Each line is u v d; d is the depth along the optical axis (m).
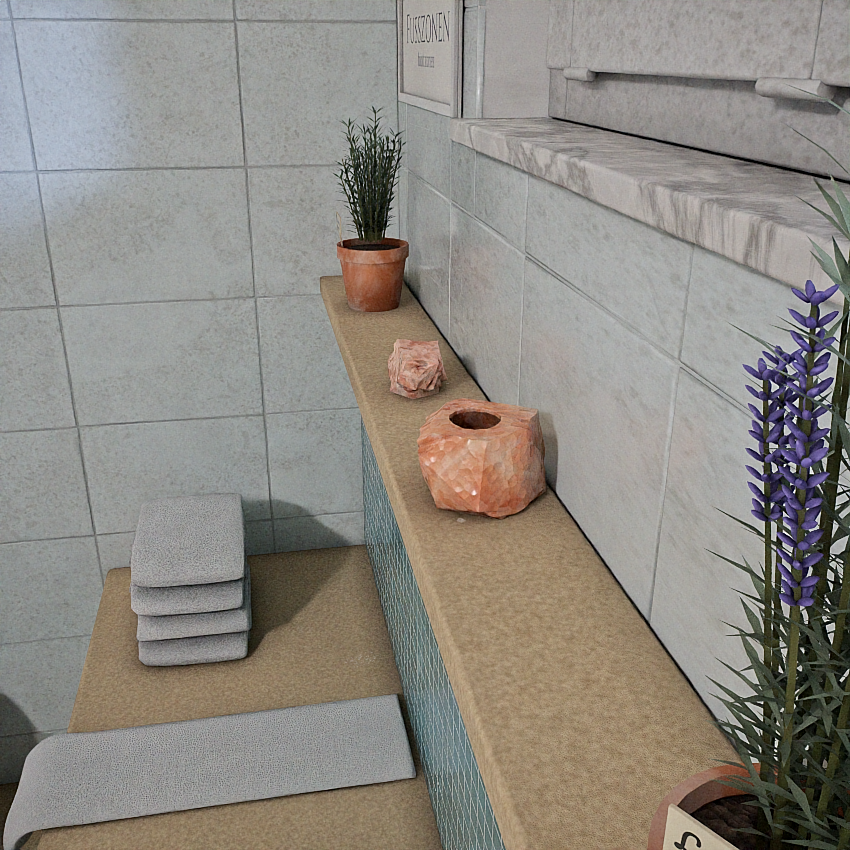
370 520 1.516
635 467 0.578
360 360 1.050
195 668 1.312
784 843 0.288
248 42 1.298
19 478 1.483
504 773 0.450
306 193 1.394
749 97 0.551
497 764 0.457
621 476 0.602
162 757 1.133
